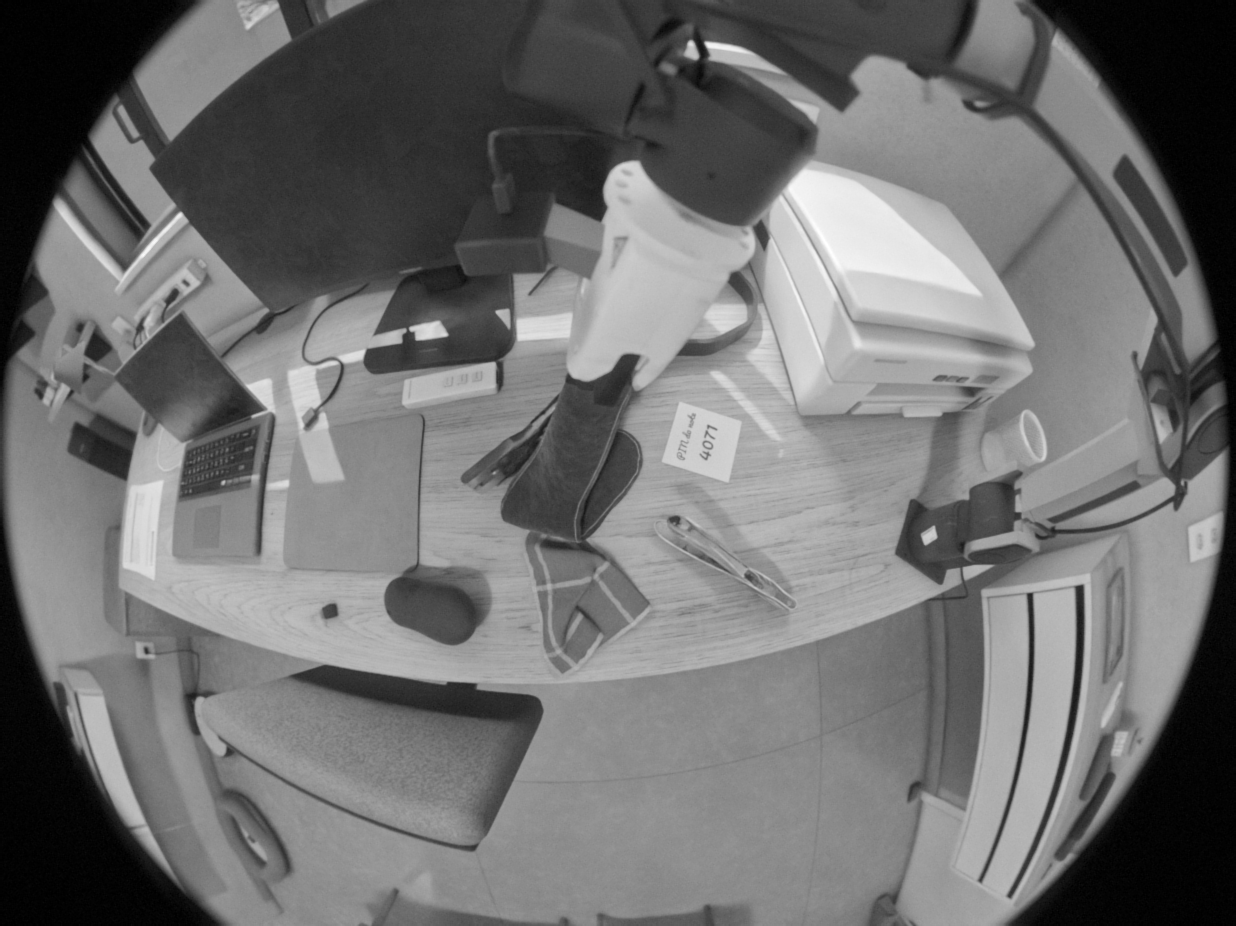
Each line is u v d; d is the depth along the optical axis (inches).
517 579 14.35
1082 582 10.25
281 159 7.17
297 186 8.62
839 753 33.14
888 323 11.23
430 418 16.73
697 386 17.15
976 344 11.61
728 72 3.21
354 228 11.60
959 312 11.10
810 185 13.46
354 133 7.58
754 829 29.91
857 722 34.52
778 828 29.59
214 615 12.67
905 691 35.23
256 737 7.06
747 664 38.49
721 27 2.21
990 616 19.42
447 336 17.66
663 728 36.09
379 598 13.89
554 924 23.13
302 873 19.33
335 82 5.42
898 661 36.95
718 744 35.08
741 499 15.38
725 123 3.36
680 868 28.00
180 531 13.65
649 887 26.71
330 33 3.62
